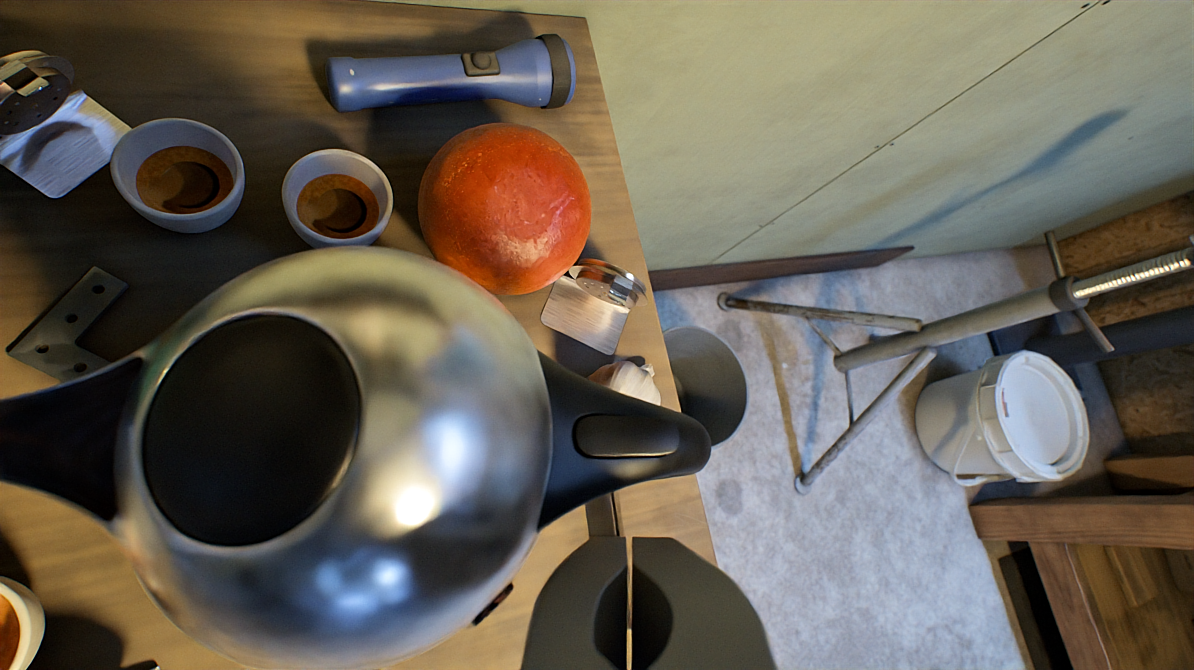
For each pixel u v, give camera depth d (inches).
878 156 40.77
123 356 14.49
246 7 17.66
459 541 7.17
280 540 6.47
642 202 39.79
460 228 14.70
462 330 7.72
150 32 16.56
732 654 6.37
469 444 7.19
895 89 32.21
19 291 14.13
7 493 13.18
